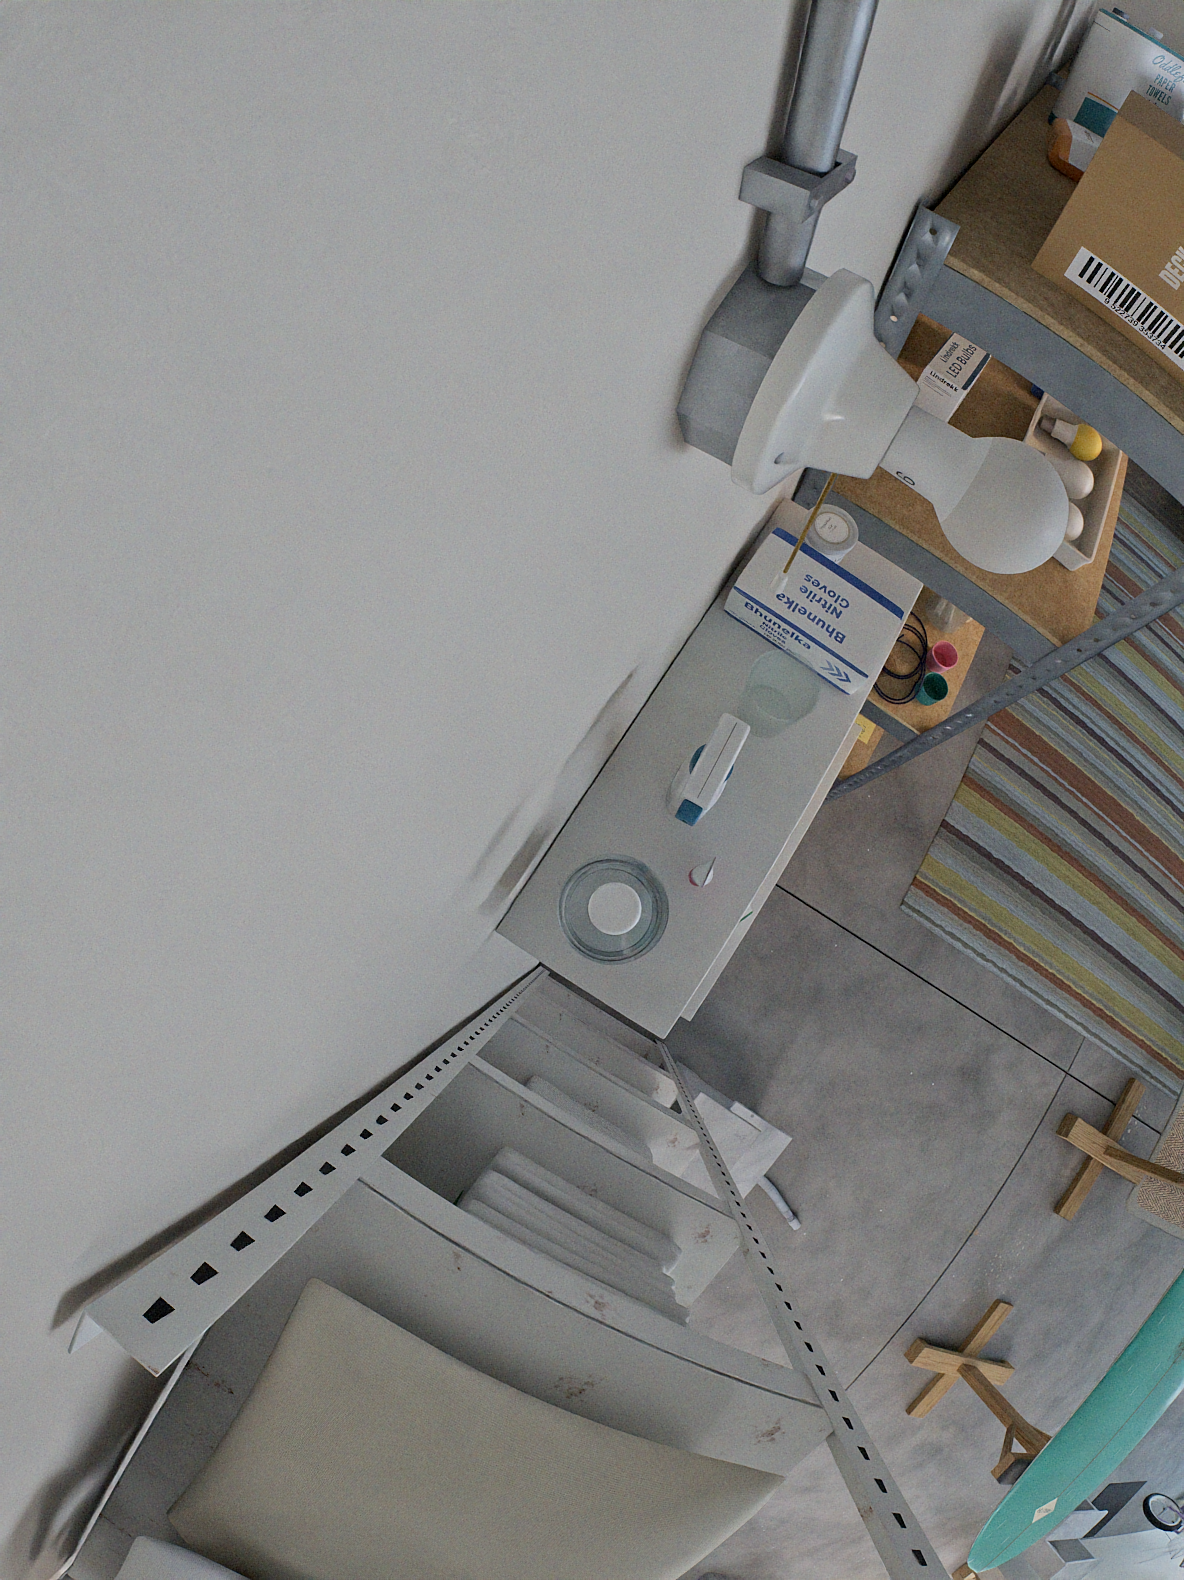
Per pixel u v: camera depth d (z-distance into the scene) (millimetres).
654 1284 578
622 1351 346
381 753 194
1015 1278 1768
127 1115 147
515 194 88
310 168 54
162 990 141
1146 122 209
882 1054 1951
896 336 507
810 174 141
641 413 212
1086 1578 920
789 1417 331
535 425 156
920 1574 145
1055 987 1974
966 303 426
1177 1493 1275
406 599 156
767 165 141
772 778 682
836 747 688
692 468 315
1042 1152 1867
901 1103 1919
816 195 143
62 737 79
